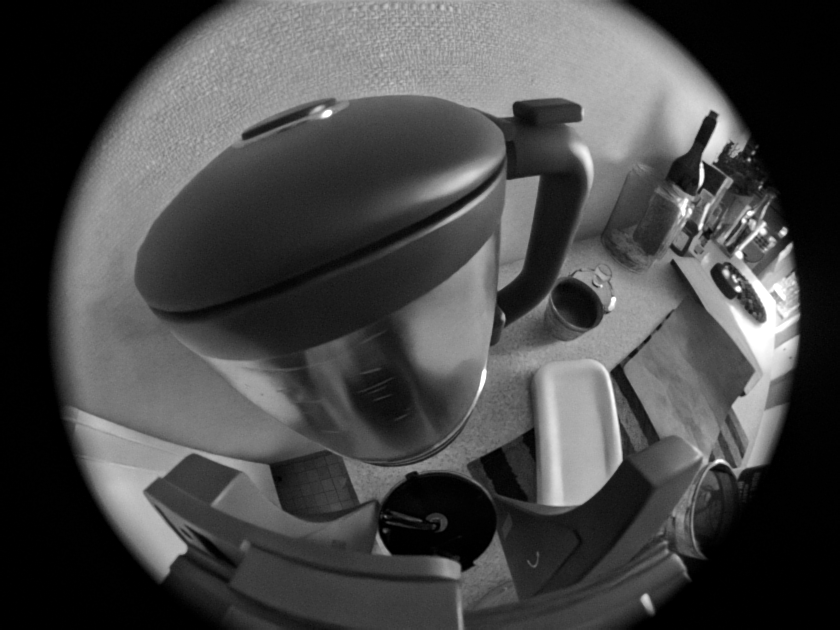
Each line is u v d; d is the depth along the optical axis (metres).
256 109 0.092
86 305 0.086
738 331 0.196
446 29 0.087
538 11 0.074
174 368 0.212
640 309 0.272
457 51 0.104
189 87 0.055
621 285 0.298
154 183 0.083
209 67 0.053
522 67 0.120
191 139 0.081
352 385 0.055
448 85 0.127
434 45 0.097
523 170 0.077
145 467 0.215
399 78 0.114
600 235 0.362
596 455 0.171
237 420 0.385
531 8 0.072
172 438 0.336
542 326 0.268
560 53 0.107
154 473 0.230
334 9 0.058
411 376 0.064
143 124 0.051
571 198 0.092
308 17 0.057
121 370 0.156
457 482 0.111
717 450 0.134
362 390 0.058
